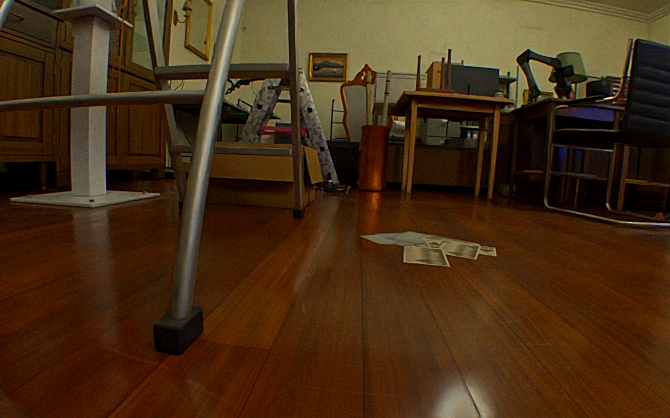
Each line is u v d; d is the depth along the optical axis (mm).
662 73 1135
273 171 1216
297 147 951
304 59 5082
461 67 2710
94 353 266
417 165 2723
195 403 223
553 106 1798
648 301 427
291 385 255
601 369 268
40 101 371
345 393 248
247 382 254
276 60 5125
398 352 311
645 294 457
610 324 360
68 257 517
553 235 967
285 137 4610
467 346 322
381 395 247
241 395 238
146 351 281
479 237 892
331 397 243
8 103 378
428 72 4641
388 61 4964
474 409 228
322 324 364
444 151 2685
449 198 2132
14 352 243
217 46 351
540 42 4673
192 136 3856
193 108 3197
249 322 357
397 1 4817
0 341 254
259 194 1274
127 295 396
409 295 459
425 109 2519
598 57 4593
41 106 374
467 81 2722
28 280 401
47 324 300
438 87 4363
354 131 3848
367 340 333
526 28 4667
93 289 402
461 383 261
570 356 295
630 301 431
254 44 5121
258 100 1955
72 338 283
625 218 1544
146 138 2339
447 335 346
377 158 2348
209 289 442
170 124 966
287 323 361
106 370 245
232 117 4171
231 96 4950
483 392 248
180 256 304
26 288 375
